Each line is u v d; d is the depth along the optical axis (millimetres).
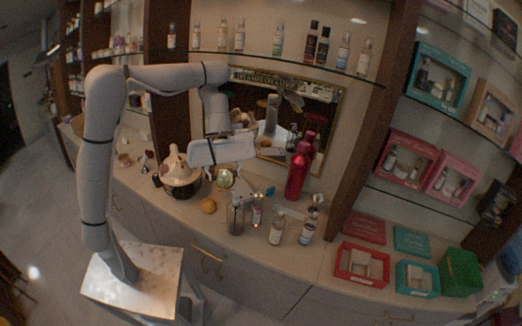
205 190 916
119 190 998
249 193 866
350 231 778
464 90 363
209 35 763
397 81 392
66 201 1535
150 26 576
